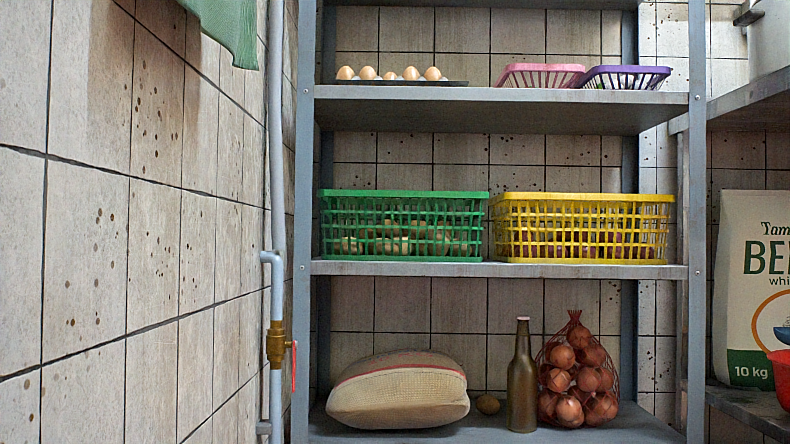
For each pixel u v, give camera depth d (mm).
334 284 1778
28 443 453
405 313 1775
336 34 1796
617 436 1424
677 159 1745
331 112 1516
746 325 1550
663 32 1790
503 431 1456
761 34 1407
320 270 1358
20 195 442
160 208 707
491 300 1775
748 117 1575
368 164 1786
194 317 831
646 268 1354
